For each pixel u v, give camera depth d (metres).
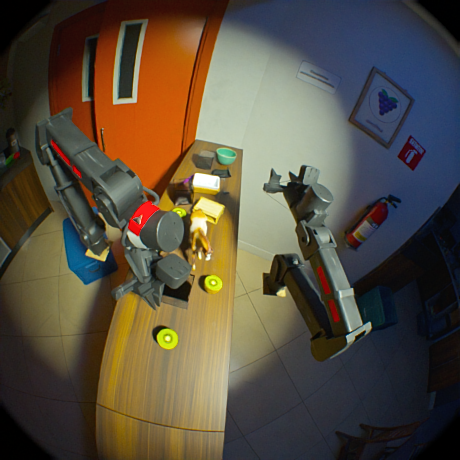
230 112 1.016
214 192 0.788
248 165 1.286
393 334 1.588
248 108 0.988
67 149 0.190
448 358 0.791
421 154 0.710
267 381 1.138
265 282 0.579
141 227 0.243
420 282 2.304
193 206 0.733
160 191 1.511
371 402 0.950
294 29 0.536
